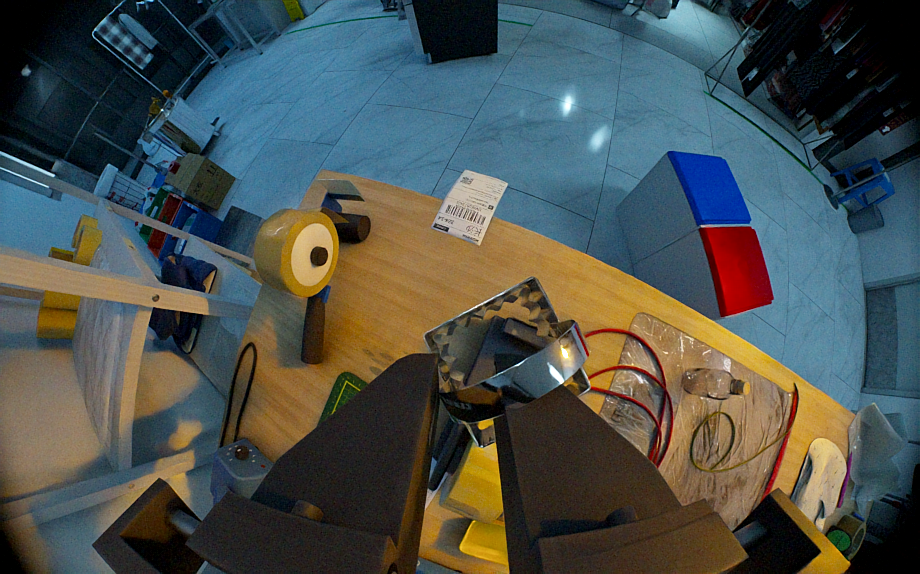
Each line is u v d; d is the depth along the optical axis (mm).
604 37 1318
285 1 1705
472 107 1270
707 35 1263
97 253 249
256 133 1520
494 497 164
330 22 1808
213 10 1174
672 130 1111
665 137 1108
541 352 68
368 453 51
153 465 238
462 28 1124
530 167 1159
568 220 1093
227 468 244
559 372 67
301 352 312
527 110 1227
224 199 1430
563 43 1328
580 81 1238
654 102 1159
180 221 1208
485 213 344
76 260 236
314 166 1332
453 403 78
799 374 751
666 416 268
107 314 201
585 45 1309
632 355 289
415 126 1287
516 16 1450
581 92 1220
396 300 339
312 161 1343
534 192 1134
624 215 1002
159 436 326
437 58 1340
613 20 1364
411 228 354
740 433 237
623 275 309
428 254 345
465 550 257
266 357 351
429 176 1212
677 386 272
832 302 747
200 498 283
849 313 690
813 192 879
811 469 173
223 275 671
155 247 1266
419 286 339
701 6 1387
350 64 1521
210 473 351
